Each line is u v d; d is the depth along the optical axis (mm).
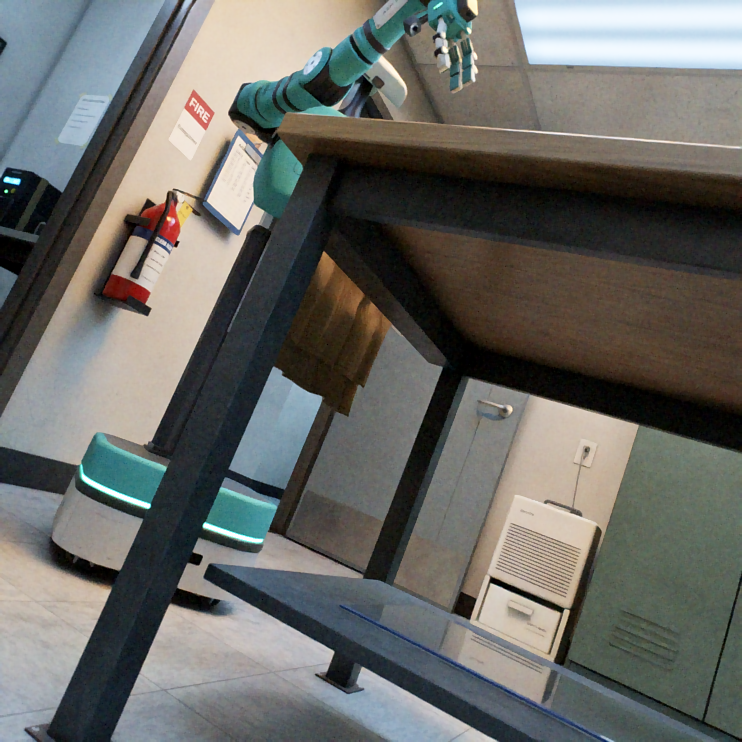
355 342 1196
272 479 6030
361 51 1246
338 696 1206
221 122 2277
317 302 1080
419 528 3062
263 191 1624
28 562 1262
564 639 2630
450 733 1252
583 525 2641
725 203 613
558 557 2637
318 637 704
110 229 2001
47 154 3103
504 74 3092
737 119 2805
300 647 1430
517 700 713
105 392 2139
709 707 2053
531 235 689
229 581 769
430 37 3044
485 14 2784
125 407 2227
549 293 975
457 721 1348
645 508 2316
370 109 3087
